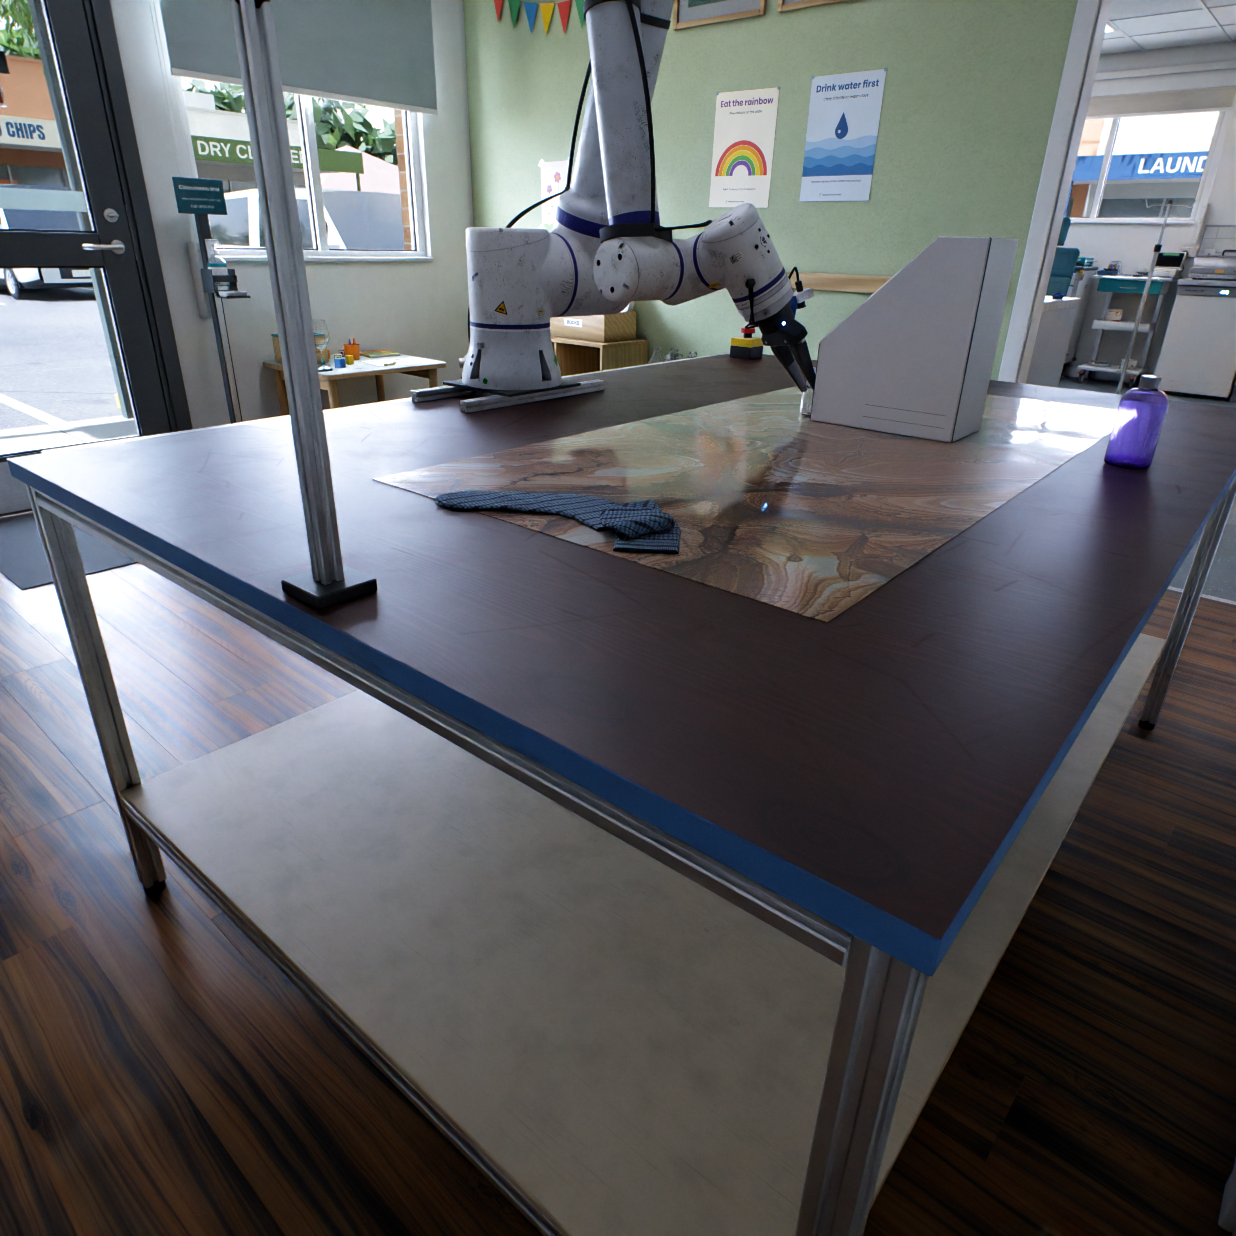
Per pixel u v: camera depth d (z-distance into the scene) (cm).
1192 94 658.1
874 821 45.7
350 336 416.2
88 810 164.6
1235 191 664.2
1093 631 69.5
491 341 156.5
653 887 116.7
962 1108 111.7
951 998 100.5
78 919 138.6
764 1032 95.6
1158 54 670.1
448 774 140.1
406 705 65.1
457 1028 95.1
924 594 76.0
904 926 39.1
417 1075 89.7
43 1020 120.8
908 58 286.1
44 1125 106.7
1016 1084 115.1
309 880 116.3
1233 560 316.6
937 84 282.6
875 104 297.4
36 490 111.8
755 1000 99.6
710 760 50.8
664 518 88.2
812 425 146.5
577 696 57.5
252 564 79.0
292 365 64.2
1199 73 657.2
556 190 405.7
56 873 148.4
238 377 380.5
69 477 105.1
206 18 323.4
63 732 189.9
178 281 350.0
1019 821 47.5
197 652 227.5
